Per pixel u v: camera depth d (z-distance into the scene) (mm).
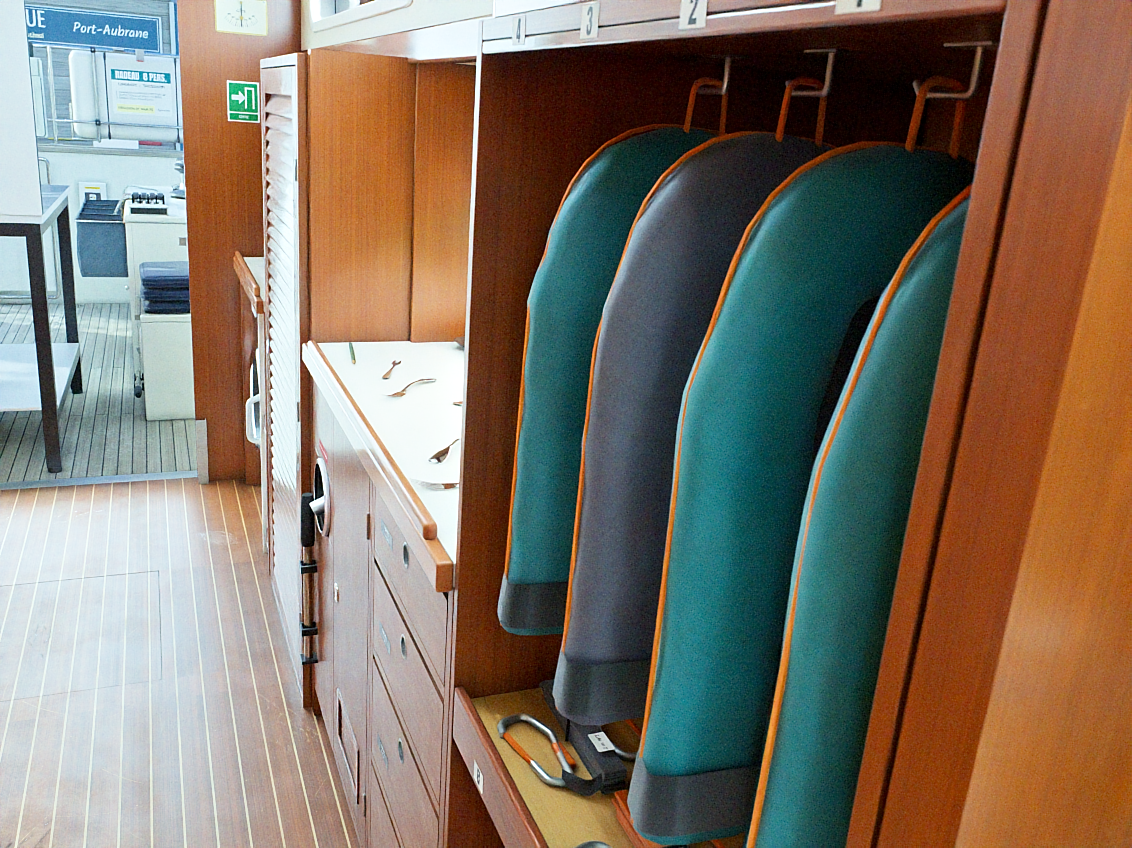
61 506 3265
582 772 1014
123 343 5342
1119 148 319
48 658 2411
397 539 1348
